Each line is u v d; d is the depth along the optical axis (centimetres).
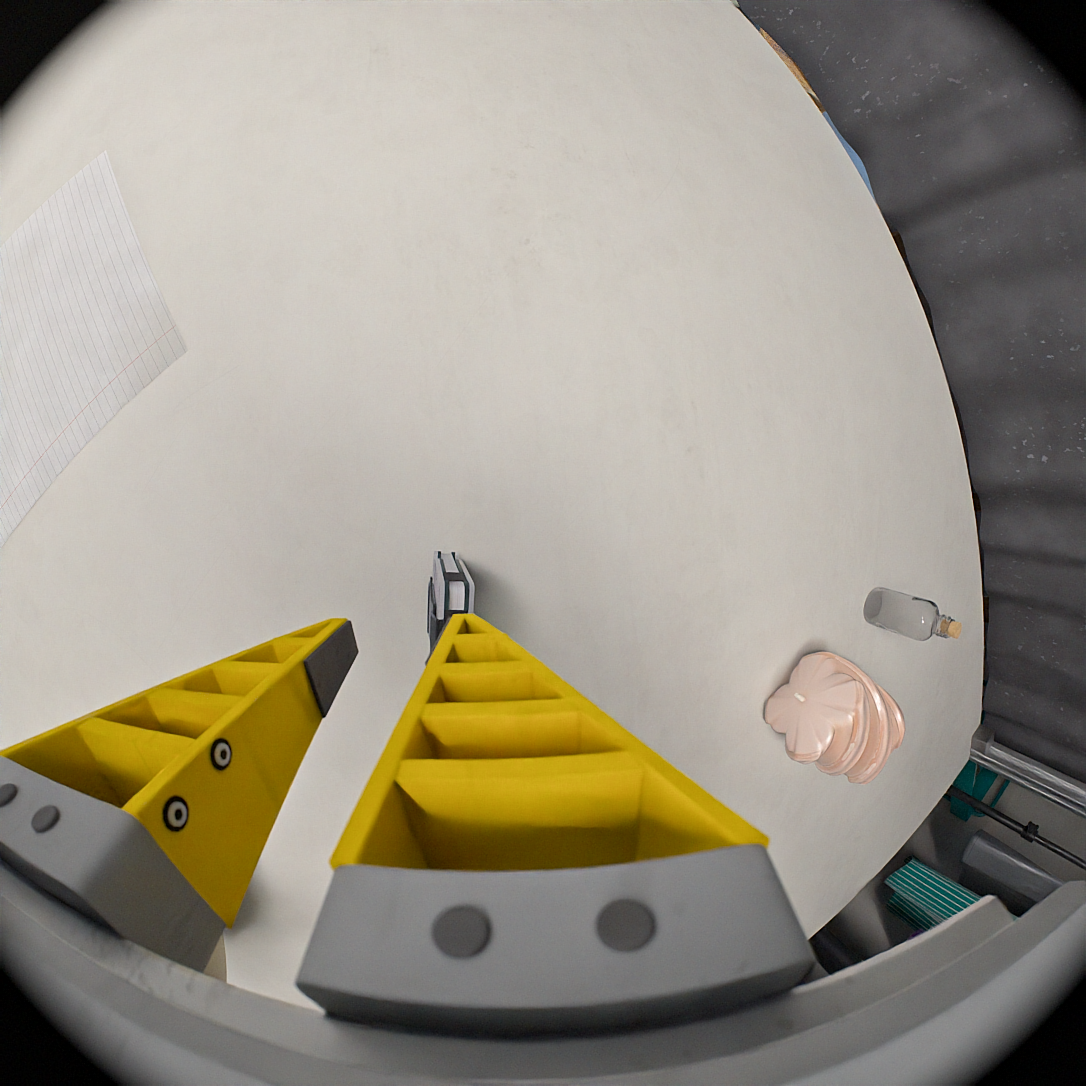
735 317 29.5
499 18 20.9
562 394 26.9
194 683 6.6
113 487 19.7
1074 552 31.0
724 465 30.7
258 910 25.2
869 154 30.7
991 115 16.2
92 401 18.5
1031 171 16.7
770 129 28.5
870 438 35.2
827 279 31.8
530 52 22.2
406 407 24.5
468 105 22.1
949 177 24.1
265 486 22.8
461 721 5.7
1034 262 22.1
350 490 24.2
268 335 21.6
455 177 22.9
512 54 22.0
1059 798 36.7
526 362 26.0
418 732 5.5
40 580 18.4
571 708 5.8
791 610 34.5
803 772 38.9
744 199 28.6
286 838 25.4
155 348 19.4
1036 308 24.5
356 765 26.3
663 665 31.5
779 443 32.0
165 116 15.8
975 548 44.9
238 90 17.2
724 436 30.4
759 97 27.8
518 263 24.9
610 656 30.2
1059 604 35.4
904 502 37.9
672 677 31.9
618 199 26.0
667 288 27.8
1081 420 25.3
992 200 22.5
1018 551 39.6
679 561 30.7
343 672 9.1
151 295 18.7
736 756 35.3
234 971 24.9
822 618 35.9
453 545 26.3
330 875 26.6
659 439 29.0
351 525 24.5
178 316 19.6
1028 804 81.3
